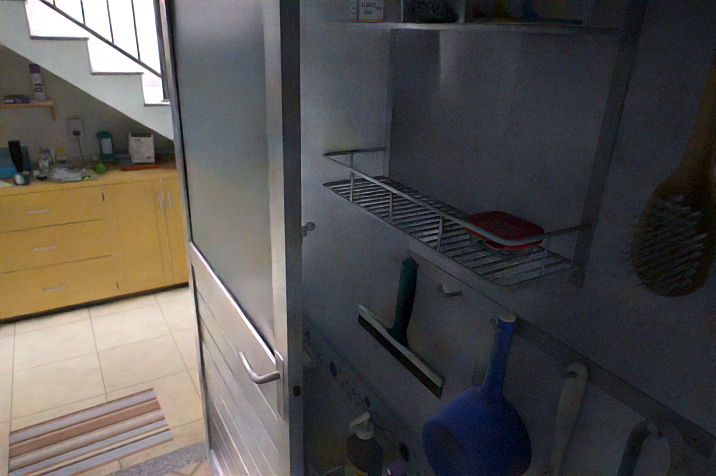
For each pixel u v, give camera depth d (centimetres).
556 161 59.2
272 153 92.1
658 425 50.7
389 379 102.1
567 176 58.3
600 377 58.7
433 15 61.5
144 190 320.1
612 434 58.9
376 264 98.9
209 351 178.8
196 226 164.8
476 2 51.3
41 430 229.8
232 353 149.4
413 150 82.5
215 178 134.6
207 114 130.8
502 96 64.6
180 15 137.5
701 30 44.2
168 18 146.3
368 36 88.1
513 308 69.2
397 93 83.7
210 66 121.4
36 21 333.3
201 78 130.0
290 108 85.8
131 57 294.3
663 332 51.6
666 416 52.5
